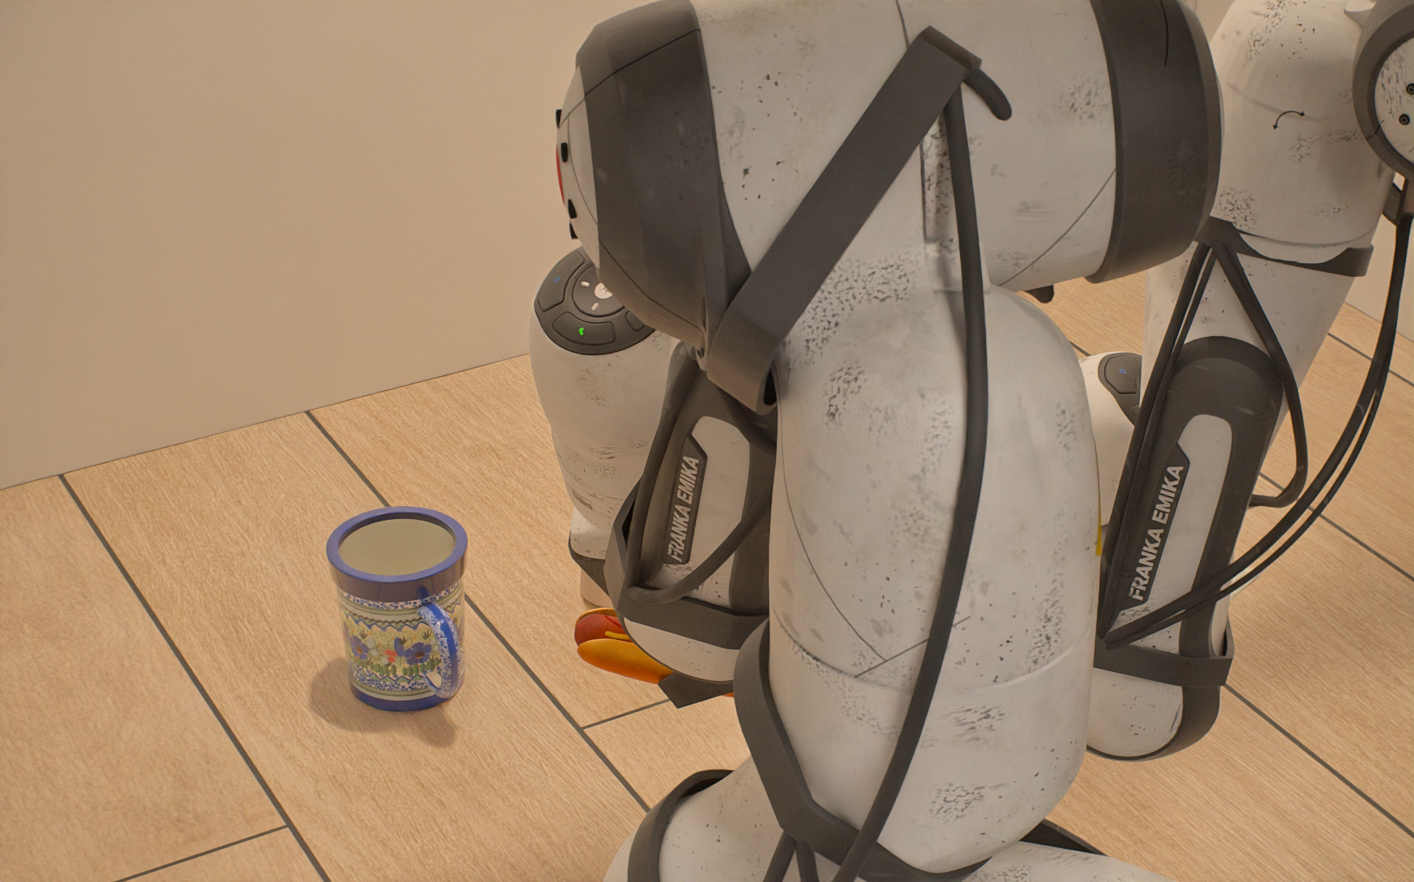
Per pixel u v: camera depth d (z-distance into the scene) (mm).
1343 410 2102
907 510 765
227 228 1984
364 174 2023
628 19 803
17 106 1852
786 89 779
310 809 1645
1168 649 1296
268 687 1761
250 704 1744
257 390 2065
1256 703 1747
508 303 2150
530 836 1621
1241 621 1834
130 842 1615
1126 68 790
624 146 780
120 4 1856
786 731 852
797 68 781
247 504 1970
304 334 2063
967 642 788
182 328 2004
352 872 1590
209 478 2004
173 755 1694
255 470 2015
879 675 800
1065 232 803
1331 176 1190
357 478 2004
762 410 822
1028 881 922
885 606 784
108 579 1878
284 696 1752
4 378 1946
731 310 779
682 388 1005
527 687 1762
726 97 780
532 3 2029
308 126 1979
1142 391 1268
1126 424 1321
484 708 1740
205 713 1735
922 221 787
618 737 1712
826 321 786
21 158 1872
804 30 787
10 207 1885
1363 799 1656
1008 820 842
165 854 1605
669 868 934
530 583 1875
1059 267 818
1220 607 1360
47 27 1836
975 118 782
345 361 2094
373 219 2046
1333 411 2101
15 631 1819
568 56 2068
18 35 1828
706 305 785
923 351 763
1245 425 1233
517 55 2044
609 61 788
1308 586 1874
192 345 2015
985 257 804
